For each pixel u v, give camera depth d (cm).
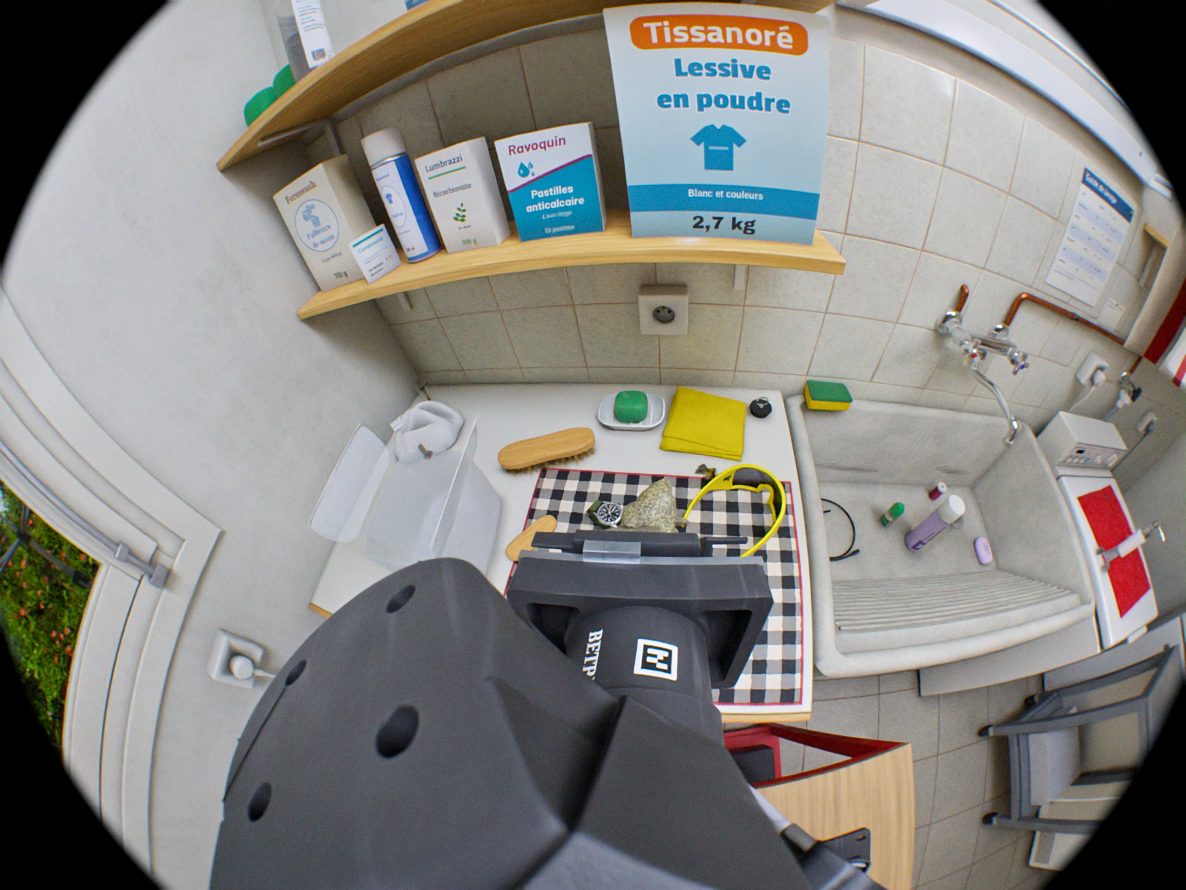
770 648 40.6
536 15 21.2
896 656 35.2
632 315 62.6
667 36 18.3
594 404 73.3
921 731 72.9
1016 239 27.9
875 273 44.7
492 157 41.7
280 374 46.4
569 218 38.6
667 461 62.2
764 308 55.9
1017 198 22.9
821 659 38.4
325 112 29.5
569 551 14.7
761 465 58.9
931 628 37.9
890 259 41.8
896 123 25.2
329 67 16.8
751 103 22.3
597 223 38.9
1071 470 42.0
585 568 13.5
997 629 33.0
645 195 32.7
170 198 17.7
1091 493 35.5
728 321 59.7
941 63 14.6
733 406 65.0
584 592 12.3
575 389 76.9
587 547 13.9
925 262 39.6
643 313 57.7
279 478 47.5
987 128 17.9
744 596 11.7
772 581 46.4
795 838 5.2
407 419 68.7
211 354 32.6
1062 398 43.9
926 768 62.5
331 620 5.4
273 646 41.6
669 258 35.0
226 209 27.9
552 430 70.3
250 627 37.8
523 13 19.9
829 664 37.5
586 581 12.8
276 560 45.7
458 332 71.6
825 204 38.9
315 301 47.5
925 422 61.6
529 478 63.8
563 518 57.8
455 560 5.3
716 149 27.1
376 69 22.9
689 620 12.2
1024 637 28.1
